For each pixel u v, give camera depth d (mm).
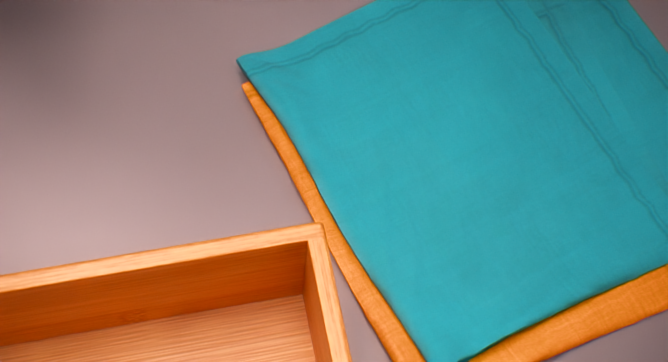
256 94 615
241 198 602
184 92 622
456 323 571
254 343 564
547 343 575
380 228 589
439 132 610
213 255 508
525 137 611
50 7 636
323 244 512
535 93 620
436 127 611
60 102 617
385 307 577
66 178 602
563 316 582
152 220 596
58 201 598
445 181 601
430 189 599
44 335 556
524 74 624
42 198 598
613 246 591
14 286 500
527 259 588
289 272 543
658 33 646
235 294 556
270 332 566
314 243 512
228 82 625
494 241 590
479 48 628
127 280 513
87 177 603
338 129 606
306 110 603
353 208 590
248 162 609
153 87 622
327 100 613
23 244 589
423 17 637
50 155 606
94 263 505
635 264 588
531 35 632
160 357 560
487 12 638
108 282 511
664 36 645
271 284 553
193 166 607
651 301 587
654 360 581
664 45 643
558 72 625
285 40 635
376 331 574
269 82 608
